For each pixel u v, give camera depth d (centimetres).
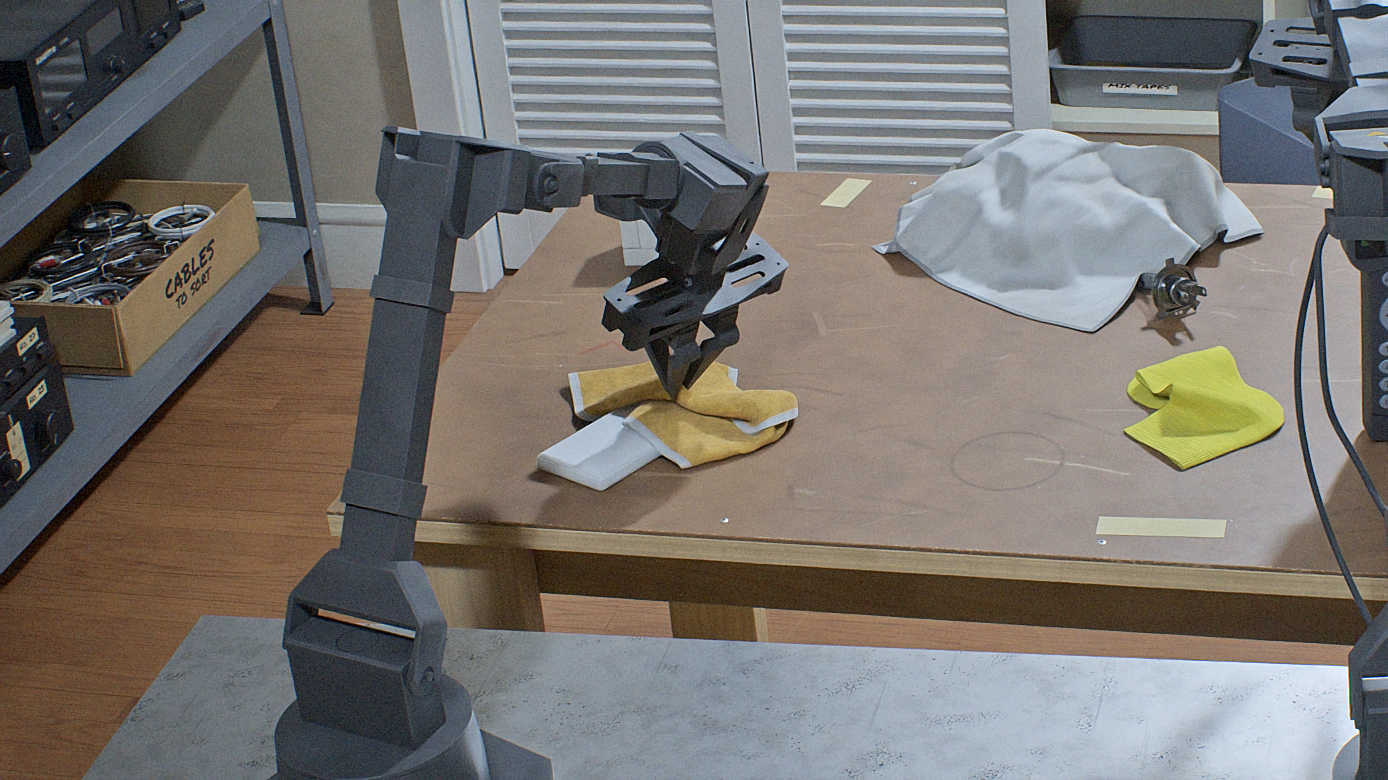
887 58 420.8
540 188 173.2
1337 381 216.2
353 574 169.7
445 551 214.0
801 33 421.2
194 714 190.2
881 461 210.4
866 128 427.1
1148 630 206.7
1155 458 207.7
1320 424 210.3
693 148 196.8
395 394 169.7
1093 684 185.6
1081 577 196.8
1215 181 239.2
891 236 246.2
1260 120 355.6
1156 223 235.6
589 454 211.8
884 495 205.8
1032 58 413.9
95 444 377.6
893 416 216.6
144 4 398.8
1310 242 238.7
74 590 372.9
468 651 194.9
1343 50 166.8
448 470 214.2
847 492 206.6
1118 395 216.9
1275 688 183.5
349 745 170.9
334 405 415.9
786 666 190.3
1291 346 222.0
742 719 185.0
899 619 351.9
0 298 405.9
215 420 414.5
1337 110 158.2
